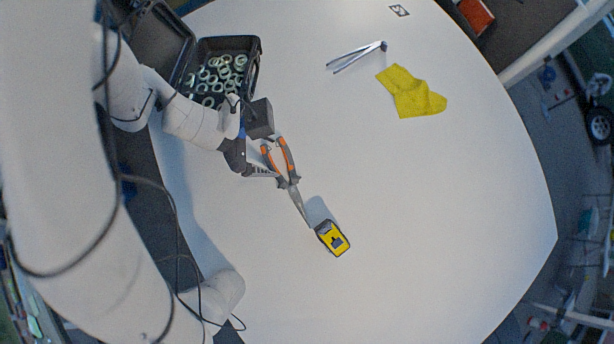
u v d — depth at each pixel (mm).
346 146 554
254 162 547
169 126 303
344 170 542
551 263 1185
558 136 1477
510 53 612
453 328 447
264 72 596
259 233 515
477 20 693
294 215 523
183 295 290
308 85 587
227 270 482
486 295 461
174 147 557
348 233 514
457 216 516
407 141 556
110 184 88
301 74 594
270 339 460
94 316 62
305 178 539
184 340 153
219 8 661
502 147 554
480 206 519
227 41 564
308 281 492
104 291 69
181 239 1325
